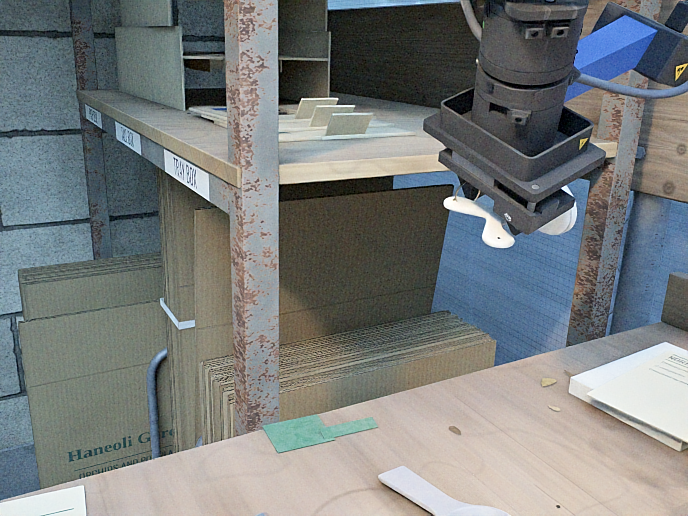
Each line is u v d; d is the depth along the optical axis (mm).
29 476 1585
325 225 918
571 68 394
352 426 534
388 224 972
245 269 565
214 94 1241
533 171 405
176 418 1146
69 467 1206
